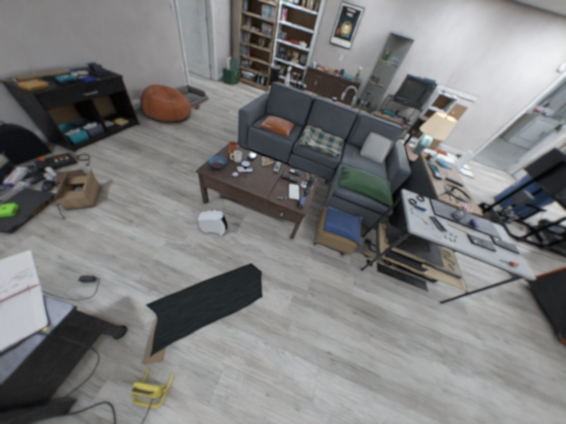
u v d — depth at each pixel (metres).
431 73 3.746
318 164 2.500
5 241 1.407
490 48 3.298
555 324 1.861
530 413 1.387
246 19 3.953
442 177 1.957
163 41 2.950
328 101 2.672
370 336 1.503
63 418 0.952
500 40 3.206
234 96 4.102
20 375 0.723
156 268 1.503
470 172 4.021
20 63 1.769
